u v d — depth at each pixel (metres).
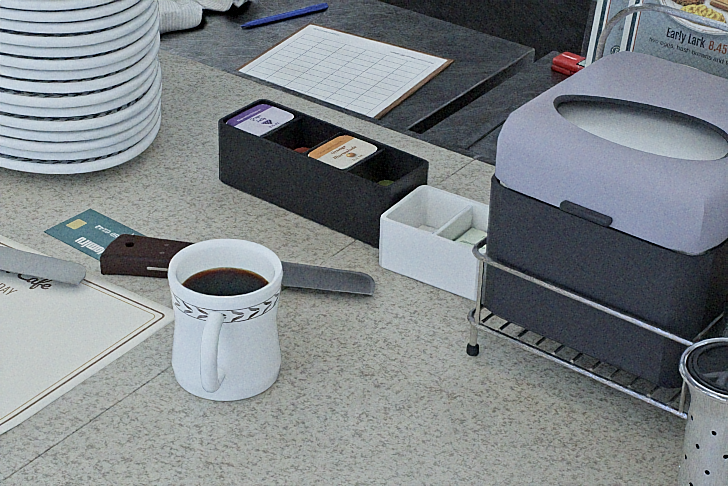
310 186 1.442
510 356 1.292
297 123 1.500
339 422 1.213
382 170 1.462
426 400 1.239
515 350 1.299
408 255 1.373
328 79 2.190
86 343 1.290
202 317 1.195
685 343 1.149
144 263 1.366
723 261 1.156
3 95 1.450
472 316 1.276
